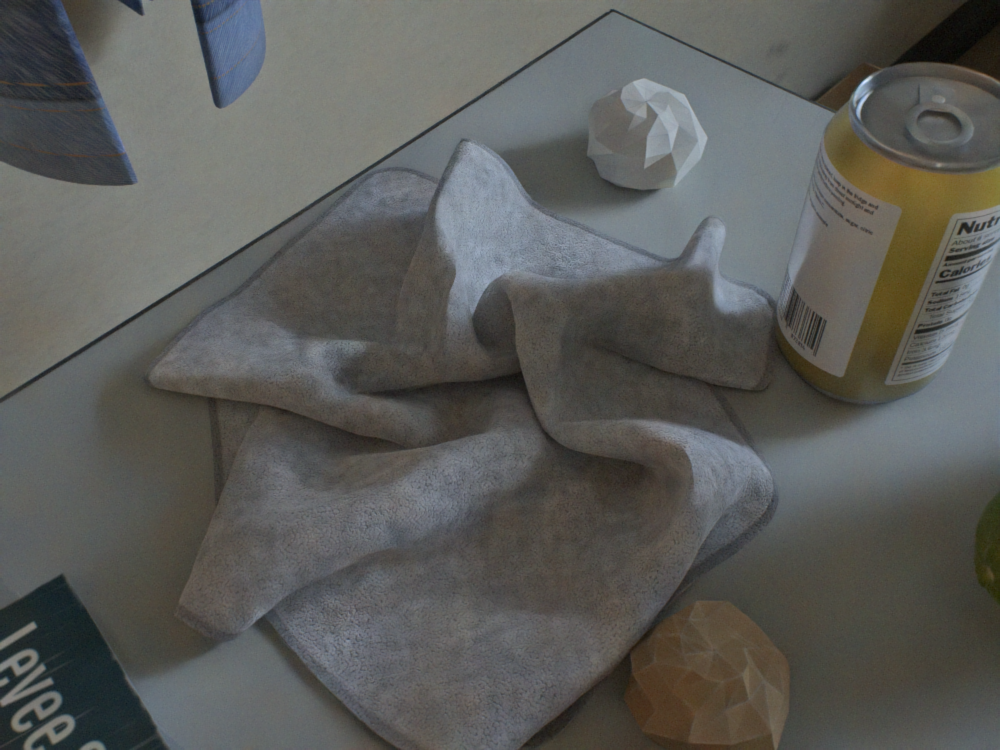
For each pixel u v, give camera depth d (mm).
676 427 397
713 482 377
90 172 494
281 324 463
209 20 511
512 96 584
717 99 579
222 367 432
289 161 807
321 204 528
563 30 984
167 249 762
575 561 390
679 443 379
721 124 565
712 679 333
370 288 487
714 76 593
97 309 744
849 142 372
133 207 722
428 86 882
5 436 438
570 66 601
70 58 449
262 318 466
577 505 408
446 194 468
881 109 377
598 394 434
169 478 423
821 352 422
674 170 515
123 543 404
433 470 380
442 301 436
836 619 381
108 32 644
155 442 434
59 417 443
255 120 761
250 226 811
